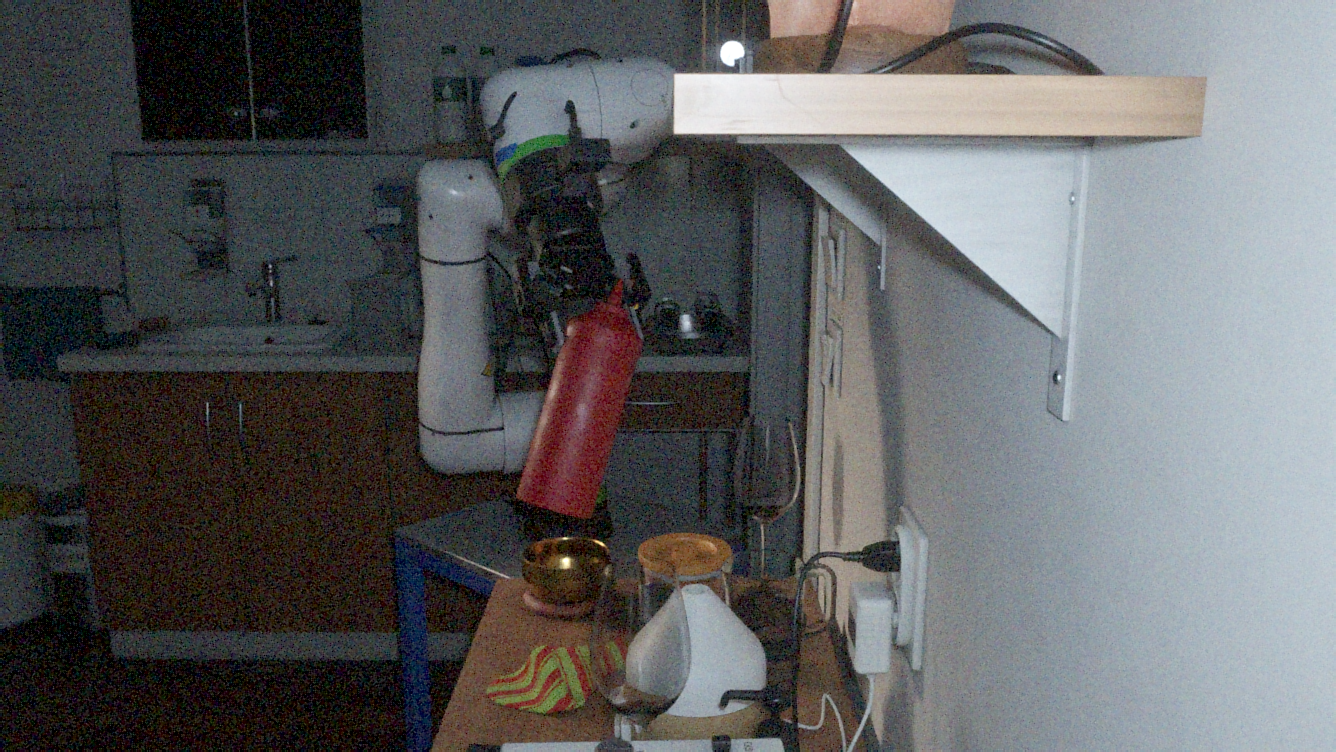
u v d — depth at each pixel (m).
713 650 0.963
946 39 0.502
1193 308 0.414
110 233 3.099
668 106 1.223
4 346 3.082
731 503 2.991
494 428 1.743
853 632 0.883
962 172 0.526
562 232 1.116
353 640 2.906
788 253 2.404
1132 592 0.469
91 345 2.810
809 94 0.404
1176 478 0.428
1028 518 0.606
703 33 1.038
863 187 1.001
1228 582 0.387
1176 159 0.428
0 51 2.988
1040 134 0.407
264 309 3.020
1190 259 0.416
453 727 1.046
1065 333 0.539
